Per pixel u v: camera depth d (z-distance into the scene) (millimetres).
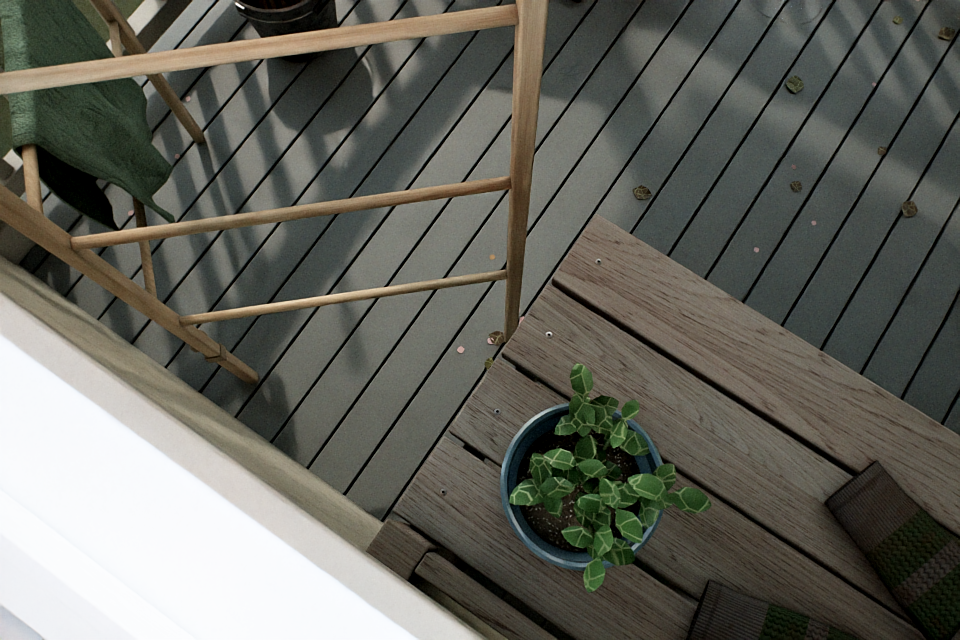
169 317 1248
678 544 800
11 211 845
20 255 1775
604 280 868
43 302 1285
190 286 1774
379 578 584
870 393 836
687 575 792
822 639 763
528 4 647
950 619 766
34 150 995
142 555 589
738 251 1787
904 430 827
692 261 1782
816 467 818
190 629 576
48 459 606
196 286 1774
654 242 1793
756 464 819
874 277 1771
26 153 989
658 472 594
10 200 841
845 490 796
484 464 820
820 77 1894
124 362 1247
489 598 702
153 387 1142
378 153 1851
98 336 1380
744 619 767
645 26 1930
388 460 1677
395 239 1799
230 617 578
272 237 1801
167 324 1265
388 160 1846
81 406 616
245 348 1737
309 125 1870
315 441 1687
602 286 867
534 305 862
